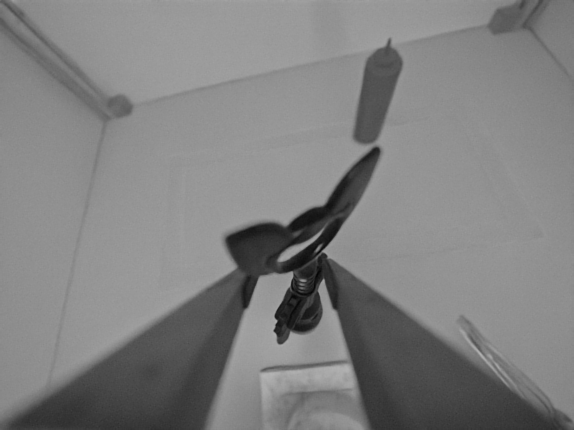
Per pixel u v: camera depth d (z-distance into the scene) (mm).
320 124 518
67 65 511
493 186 413
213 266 439
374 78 346
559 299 340
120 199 528
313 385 338
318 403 295
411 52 554
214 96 601
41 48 453
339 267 100
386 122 494
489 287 359
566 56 468
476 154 438
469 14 524
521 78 483
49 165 471
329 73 569
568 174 401
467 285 365
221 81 607
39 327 409
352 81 549
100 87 581
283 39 530
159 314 422
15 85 432
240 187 491
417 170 445
